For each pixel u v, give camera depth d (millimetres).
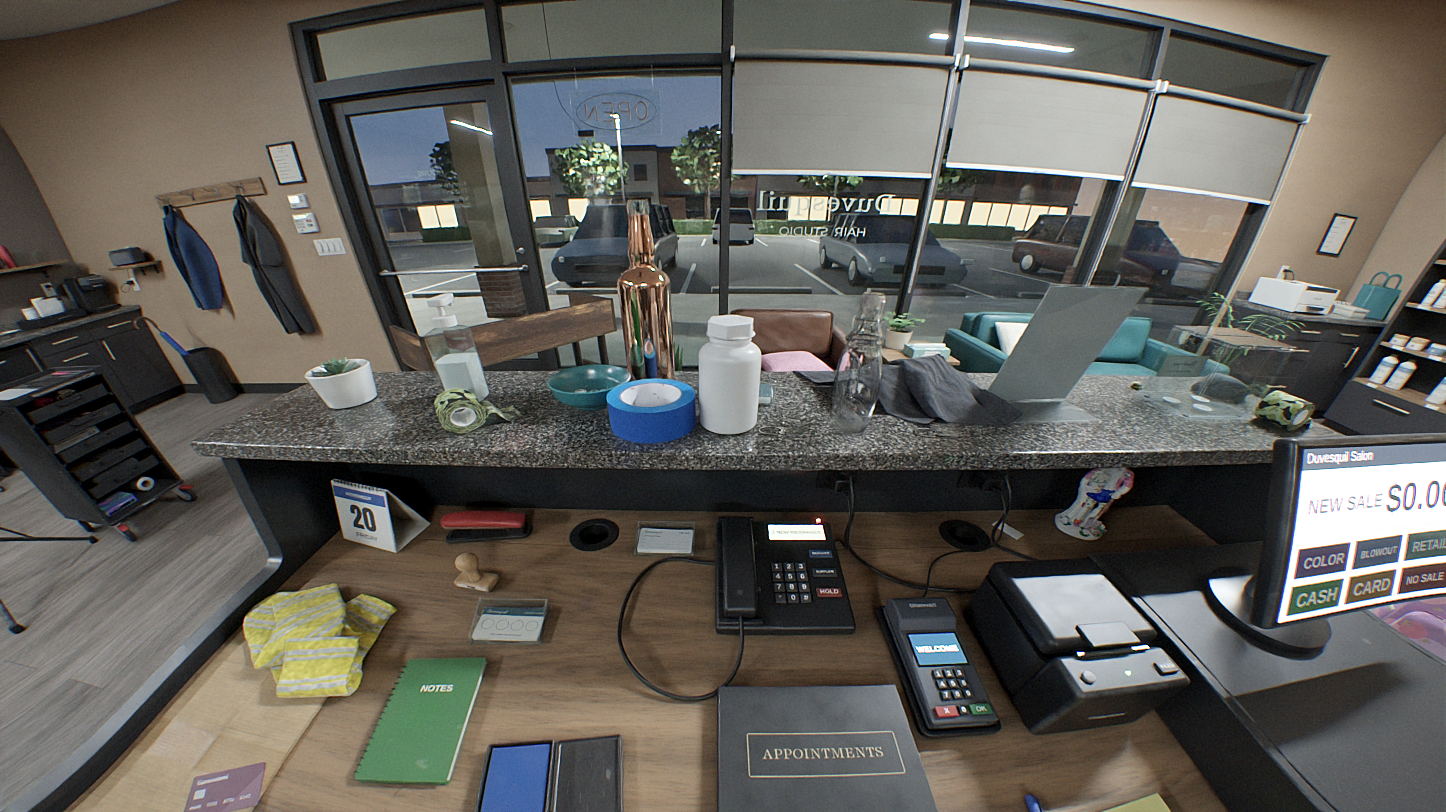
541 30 3110
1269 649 384
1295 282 2241
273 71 1896
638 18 2980
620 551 696
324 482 699
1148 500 764
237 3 1687
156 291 2590
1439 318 1867
